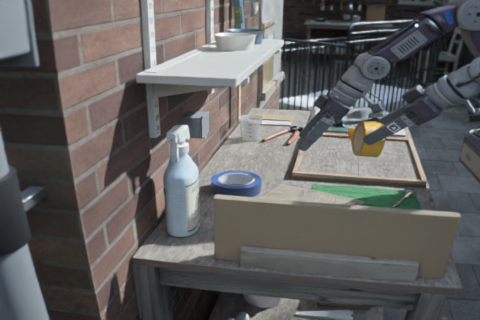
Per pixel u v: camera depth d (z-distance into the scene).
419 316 0.880
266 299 1.597
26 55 0.552
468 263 2.249
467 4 1.016
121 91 0.824
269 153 1.506
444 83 0.885
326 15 7.591
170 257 0.935
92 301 0.810
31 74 0.635
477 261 2.264
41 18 0.597
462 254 2.327
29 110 0.661
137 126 0.908
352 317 1.562
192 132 1.161
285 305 1.640
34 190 0.703
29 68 0.632
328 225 0.854
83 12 0.670
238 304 1.644
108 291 0.849
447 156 3.678
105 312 0.842
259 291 0.942
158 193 1.057
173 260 0.925
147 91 0.929
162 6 0.957
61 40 0.626
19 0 0.506
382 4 7.353
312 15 7.628
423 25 1.051
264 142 1.607
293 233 0.875
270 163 1.424
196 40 1.203
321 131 1.120
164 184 0.963
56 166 0.695
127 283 0.932
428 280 0.862
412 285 0.850
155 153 1.015
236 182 1.277
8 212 0.580
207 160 1.436
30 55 0.551
